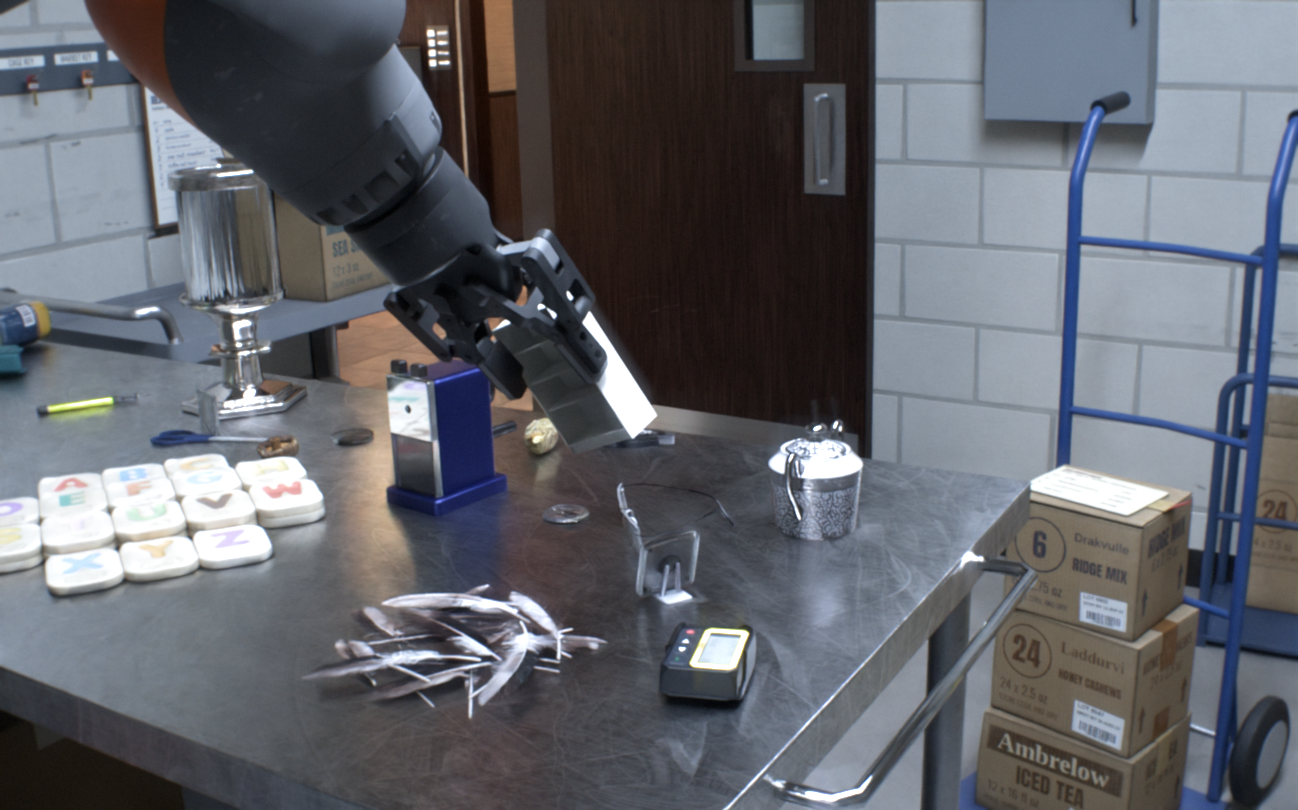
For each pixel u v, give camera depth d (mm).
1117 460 3245
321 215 752
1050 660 2188
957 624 1337
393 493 1328
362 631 1051
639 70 3525
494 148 7837
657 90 3511
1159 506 2085
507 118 7909
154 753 917
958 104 3226
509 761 857
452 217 768
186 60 665
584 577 1143
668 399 3737
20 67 2308
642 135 3570
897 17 3246
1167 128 2989
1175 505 2074
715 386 3643
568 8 3595
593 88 3616
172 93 689
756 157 3405
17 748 1606
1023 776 2263
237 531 1248
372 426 1597
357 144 716
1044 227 3195
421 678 943
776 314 3487
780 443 3575
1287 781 2369
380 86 718
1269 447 2982
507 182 7985
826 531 1204
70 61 2397
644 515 1283
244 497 1304
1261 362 2081
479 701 913
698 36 3406
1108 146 3068
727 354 3597
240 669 990
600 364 834
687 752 862
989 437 3402
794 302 3450
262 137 704
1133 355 3162
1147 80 2885
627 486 1364
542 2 3695
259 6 627
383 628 1022
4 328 2017
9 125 2313
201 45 658
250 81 670
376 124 718
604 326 3793
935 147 3283
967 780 2430
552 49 3655
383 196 741
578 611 1077
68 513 1277
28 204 2368
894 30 3258
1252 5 2826
